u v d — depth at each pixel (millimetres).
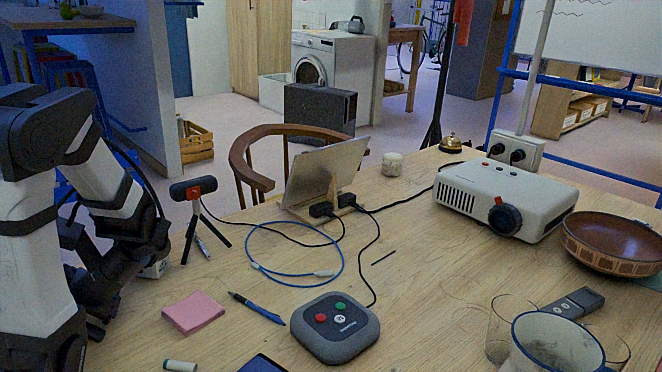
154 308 760
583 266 941
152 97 2784
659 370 1632
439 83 2649
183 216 2501
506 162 1442
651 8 2212
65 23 2387
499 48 5329
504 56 2830
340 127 3447
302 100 3534
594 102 4678
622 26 2322
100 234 663
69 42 3969
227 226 1020
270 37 4599
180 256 903
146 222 658
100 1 3049
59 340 500
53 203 483
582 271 924
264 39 4558
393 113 4704
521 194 1029
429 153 1529
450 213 1132
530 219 961
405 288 844
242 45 4725
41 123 428
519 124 1400
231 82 5103
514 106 5249
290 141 3718
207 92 5007
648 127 4691
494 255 964
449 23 2497
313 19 4441
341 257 924
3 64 3358
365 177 1315
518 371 486
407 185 1277
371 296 818
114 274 658
